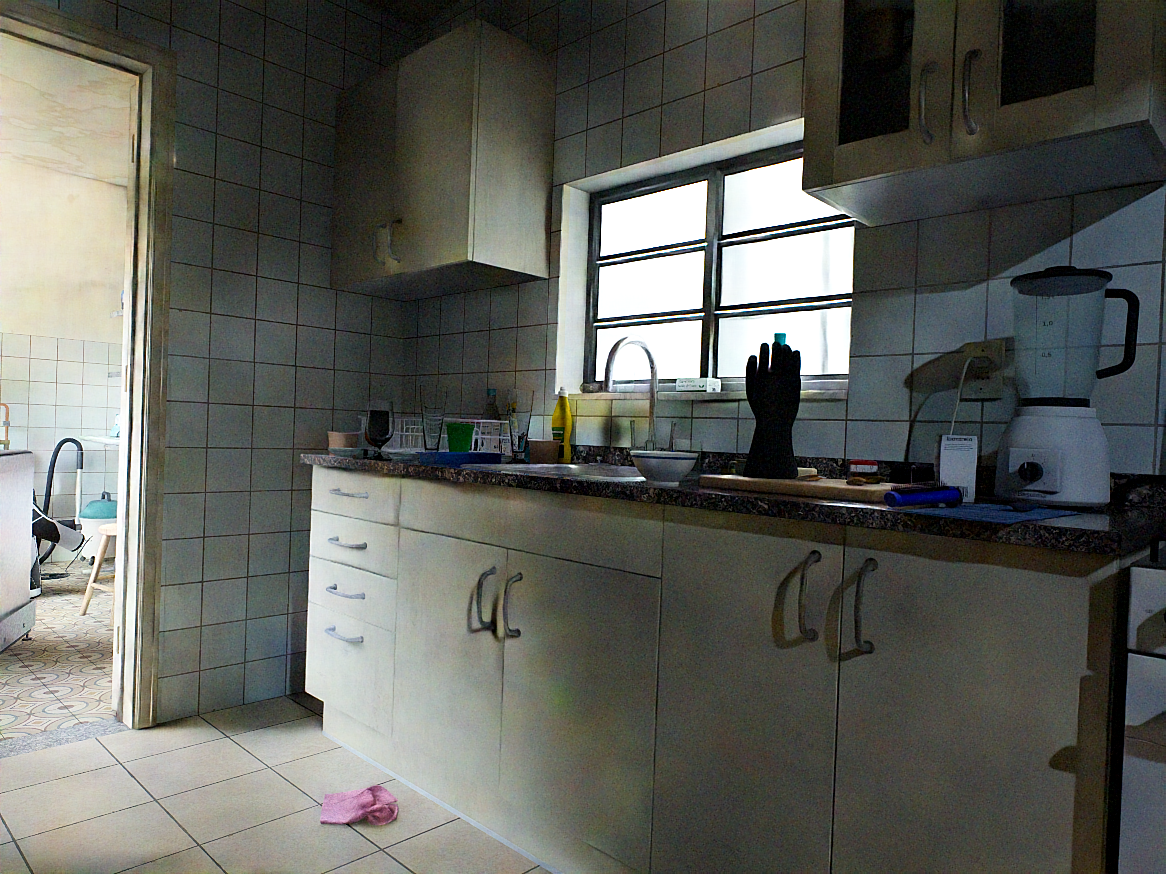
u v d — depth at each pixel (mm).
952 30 1376
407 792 2128
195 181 2565
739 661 1363
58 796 2033
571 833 1638
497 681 1812
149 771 2196
